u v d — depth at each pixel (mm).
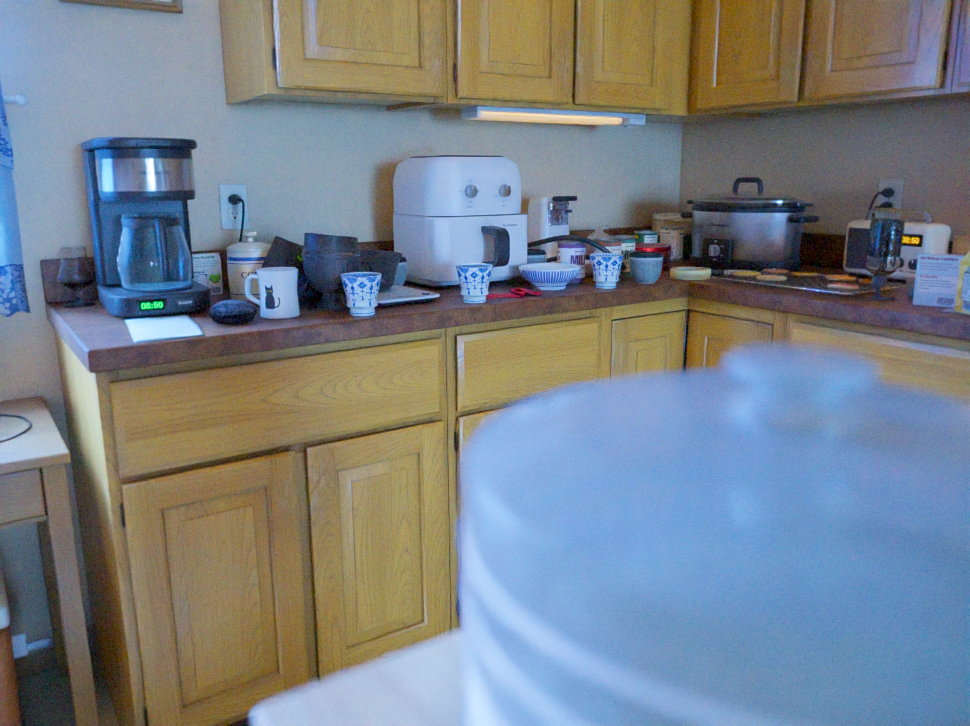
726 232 2311
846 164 2372
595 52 2194
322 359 1577
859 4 1948
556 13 2088
